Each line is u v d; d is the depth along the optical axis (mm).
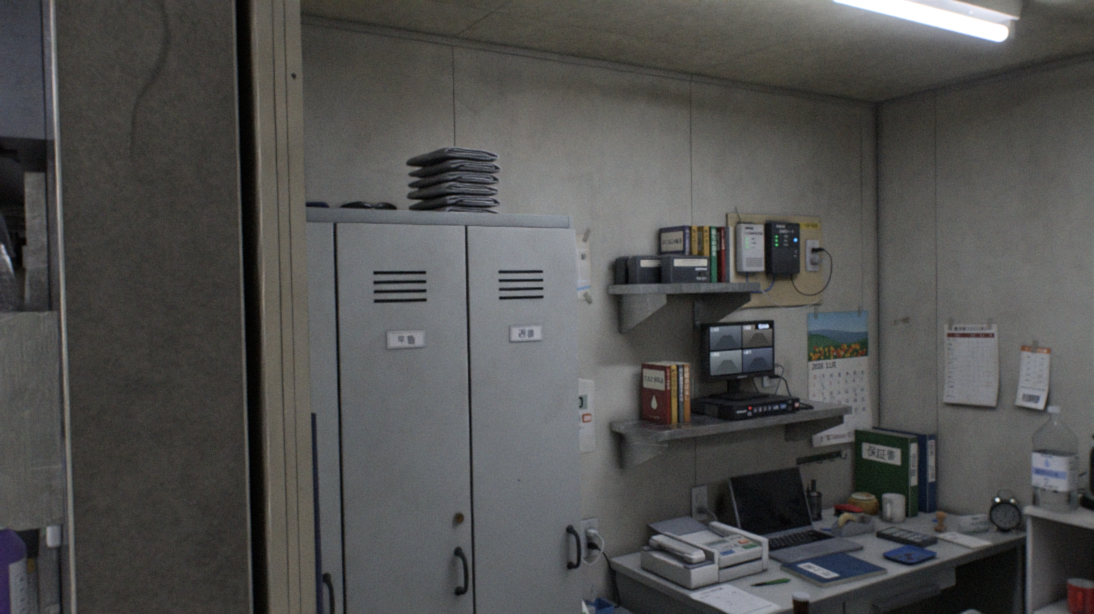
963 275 3093
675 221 2845
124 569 585
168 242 597
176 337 600
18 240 4450
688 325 2882
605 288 2696
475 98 2442
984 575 2996
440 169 1976
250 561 629
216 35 612
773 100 3083
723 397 2820
